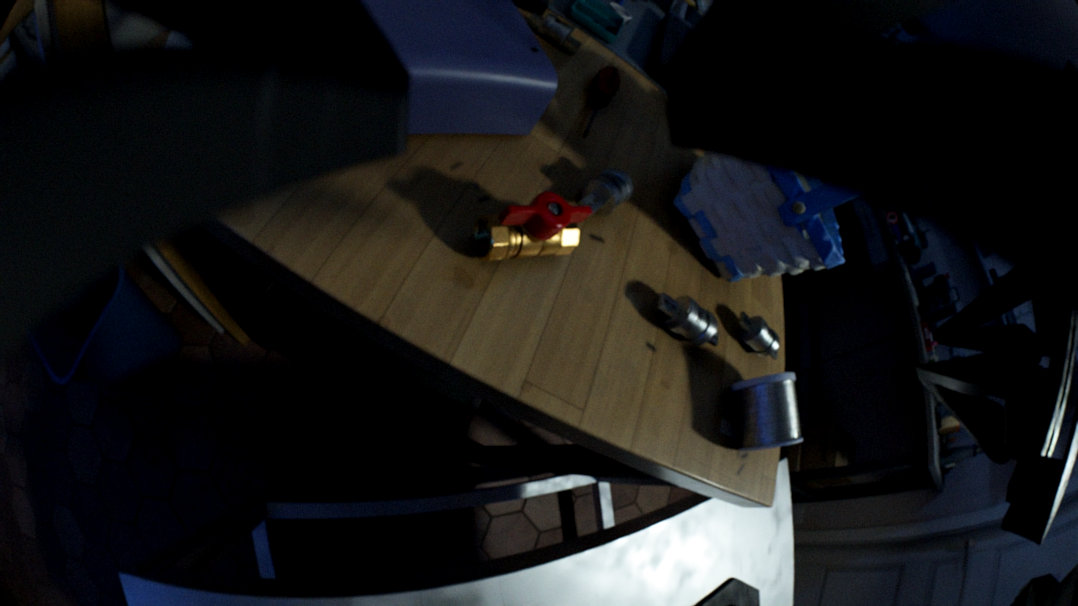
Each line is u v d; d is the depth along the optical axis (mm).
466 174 234
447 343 192
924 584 704
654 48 500
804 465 1275
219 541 292
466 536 853
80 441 365
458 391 696
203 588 149
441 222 214
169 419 566
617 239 283
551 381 215
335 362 846
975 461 751
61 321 304
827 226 308
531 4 349
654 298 282
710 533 402
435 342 189
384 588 236
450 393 687
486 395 215
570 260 252
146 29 113
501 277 222
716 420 275
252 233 155
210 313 530
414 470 856
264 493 634
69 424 351
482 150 248
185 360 632
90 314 412
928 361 945
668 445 242
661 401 252
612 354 244
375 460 816
